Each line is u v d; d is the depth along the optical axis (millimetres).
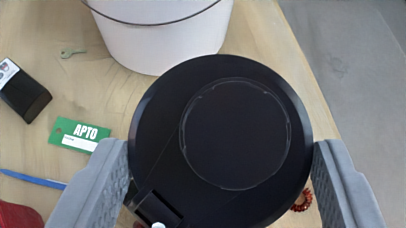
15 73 508
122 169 120
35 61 560
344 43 1755
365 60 1707
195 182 115
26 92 491
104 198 103
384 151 1462
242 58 122
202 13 435
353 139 1490
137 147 122
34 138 492
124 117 513
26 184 457
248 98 93
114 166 113
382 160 1441
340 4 1901
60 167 472
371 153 1457
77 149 483
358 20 1846
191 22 440
